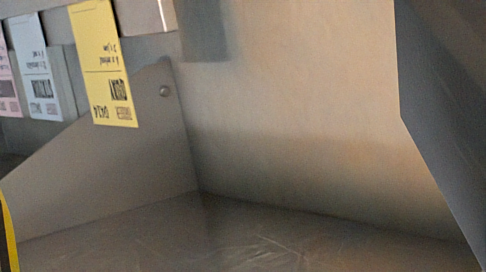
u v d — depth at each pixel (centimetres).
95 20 90.5
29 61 110.6
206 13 102.2
